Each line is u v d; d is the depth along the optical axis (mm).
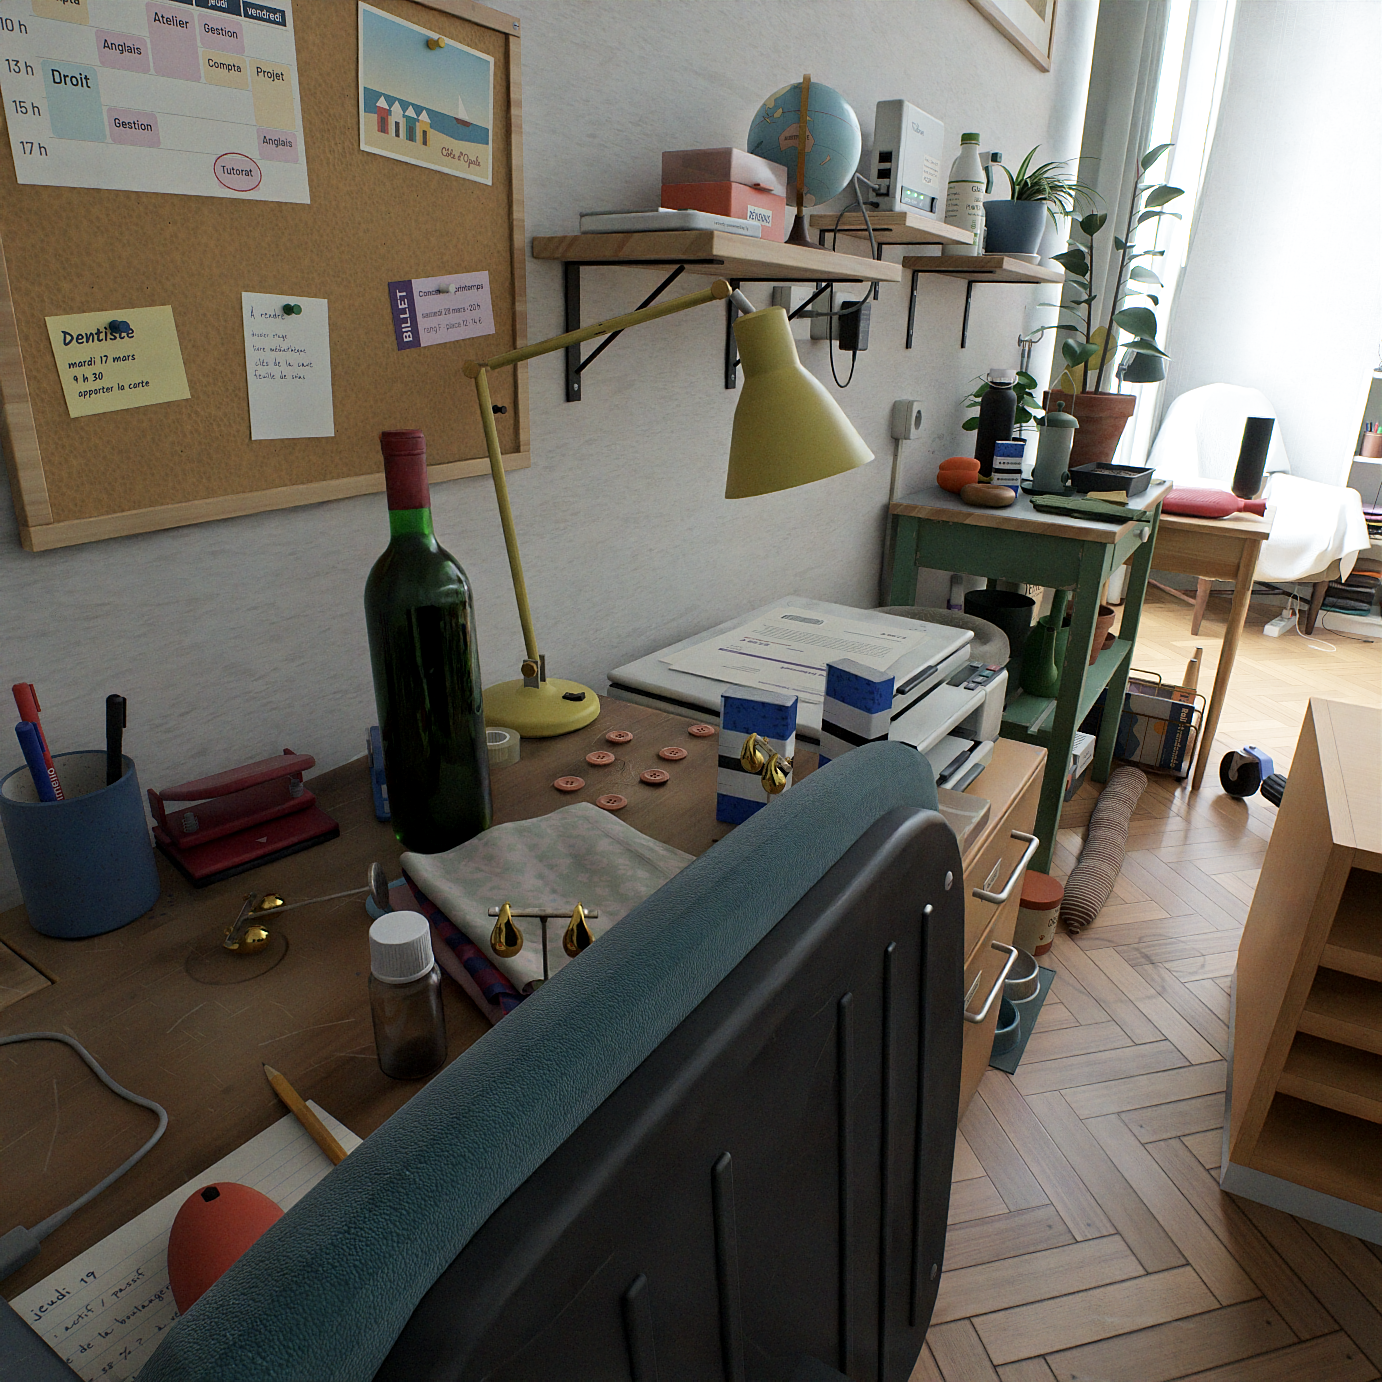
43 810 558
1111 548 1788
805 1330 325
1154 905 1990
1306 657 3597
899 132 1372
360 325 769
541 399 989
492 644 1008
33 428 577
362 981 569
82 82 557
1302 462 4096
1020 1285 1175
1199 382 4222
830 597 1750
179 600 703
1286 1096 1375
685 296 787
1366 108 3607
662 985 249
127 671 681
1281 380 4049
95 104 566
